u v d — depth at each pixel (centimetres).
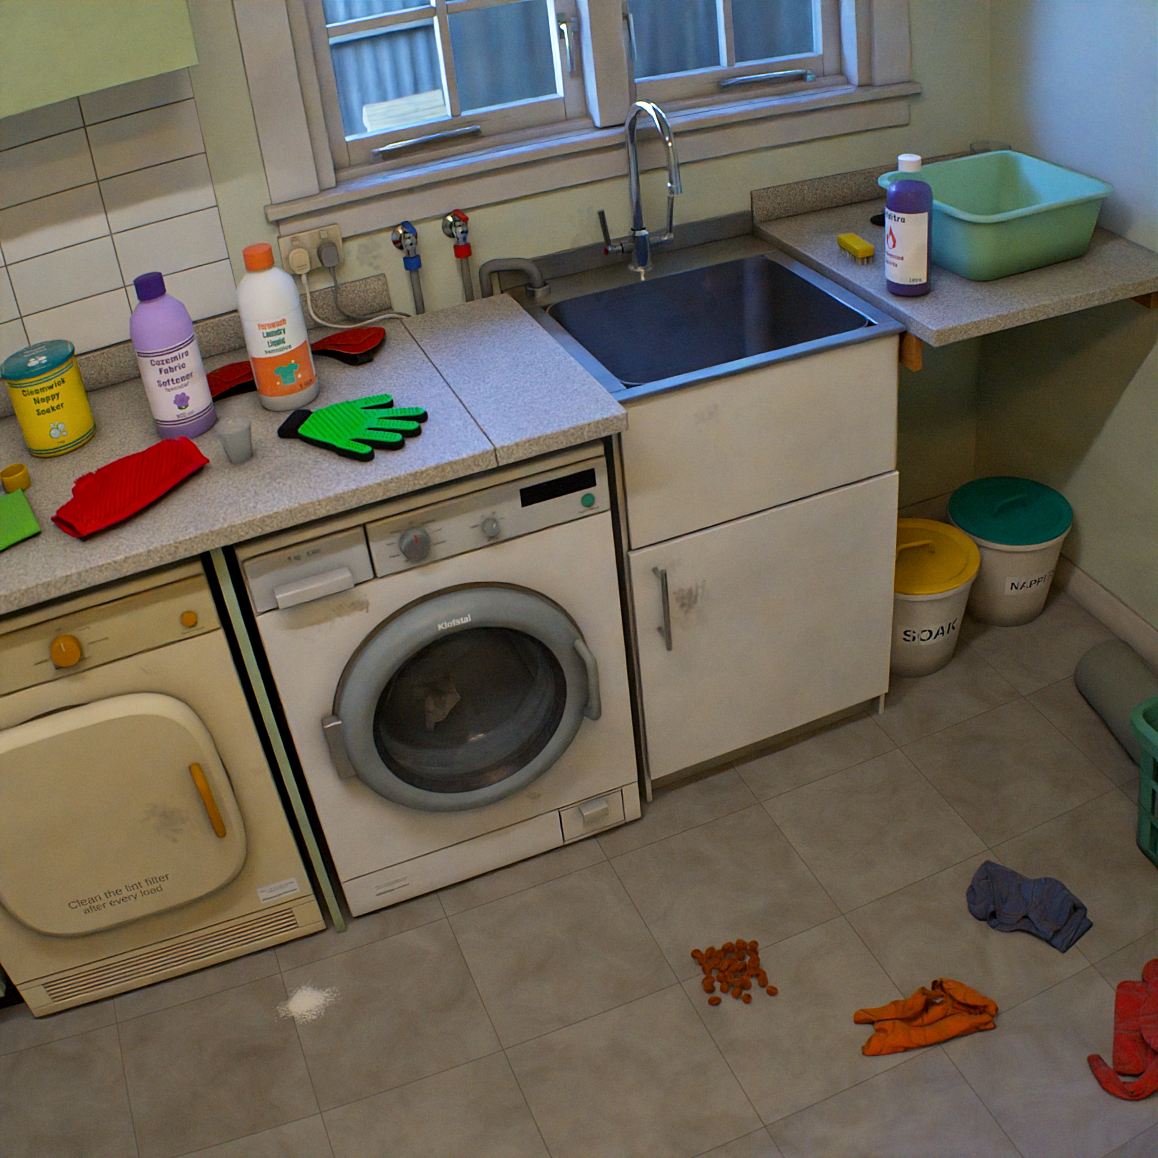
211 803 193.2
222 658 189.9
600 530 205.3
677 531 216.1
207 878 205.9
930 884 223.4
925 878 224.8
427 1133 190.7
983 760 248.4
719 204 251.5
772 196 253.2
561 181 234.7
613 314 240.0
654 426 203.4
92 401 216.2
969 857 227.5
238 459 190.2
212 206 213.2
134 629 181.1
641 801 250.0
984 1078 187.5
